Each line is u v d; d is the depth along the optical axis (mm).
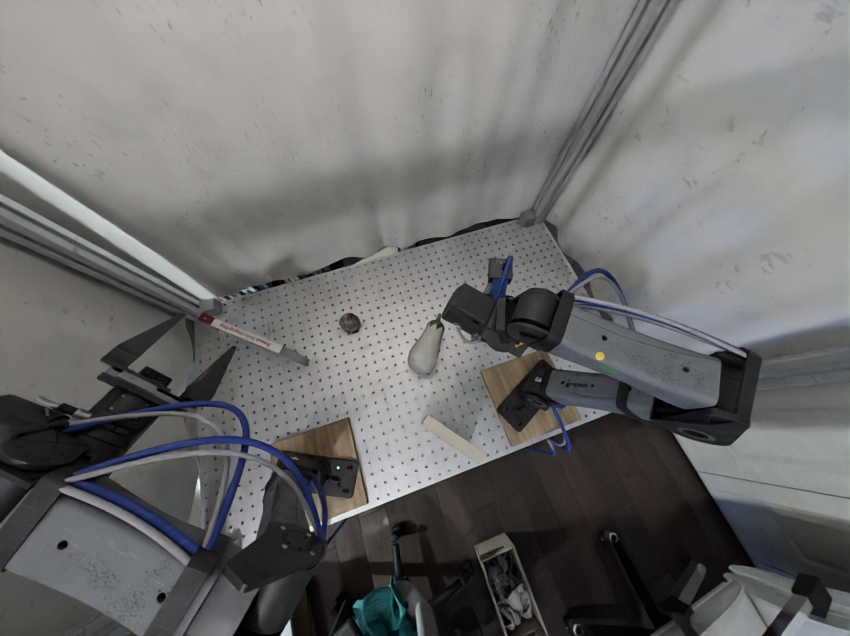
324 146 521
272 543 281
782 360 419
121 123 398
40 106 348
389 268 860
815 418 888
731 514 1254
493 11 420
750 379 290
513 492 1334
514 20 434
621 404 420
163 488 557
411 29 400
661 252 595
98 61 340
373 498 633
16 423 277
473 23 426
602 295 791
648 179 589
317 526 330
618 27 492
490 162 694
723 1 399
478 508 1308
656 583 1208
